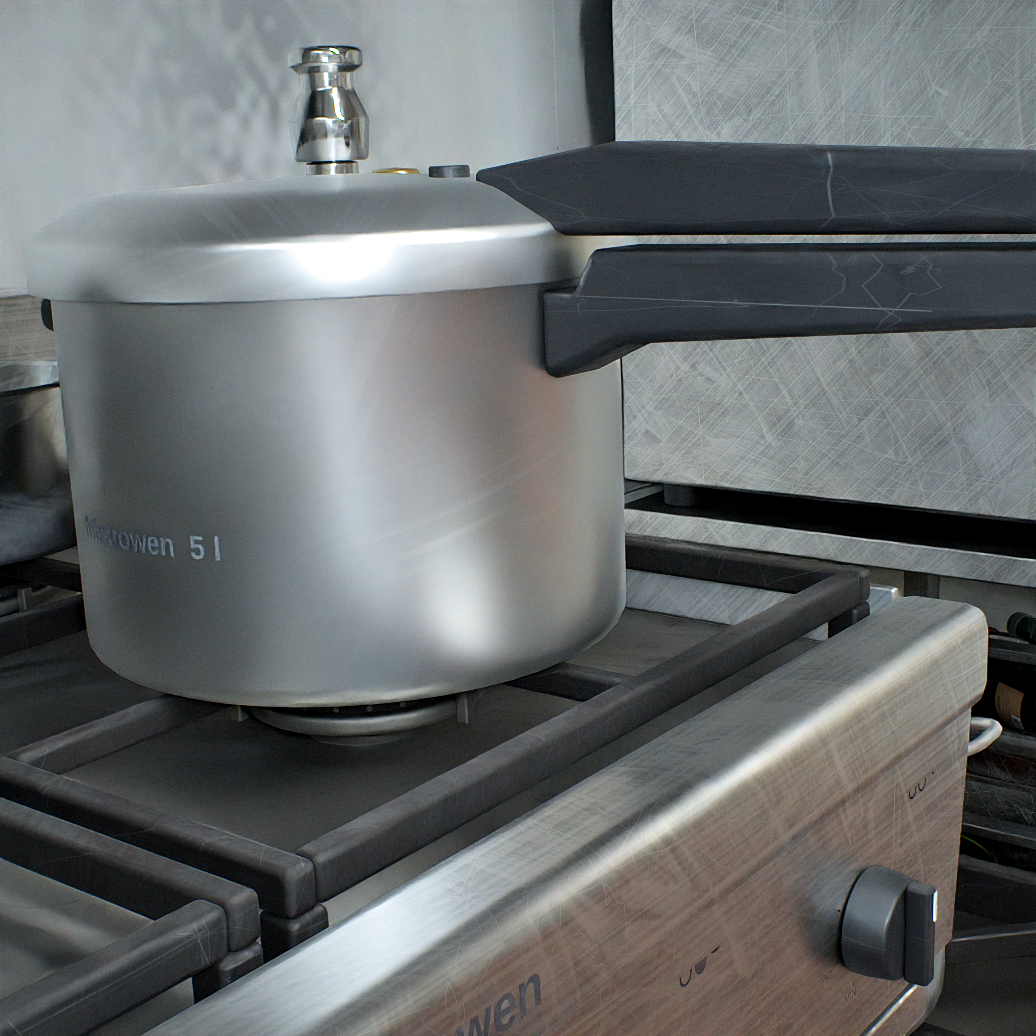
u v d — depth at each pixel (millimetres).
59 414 806
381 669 558
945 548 1511
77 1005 382
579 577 598
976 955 1271
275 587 550
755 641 643
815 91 1499
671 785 516
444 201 539
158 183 1256
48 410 799
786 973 605
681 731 564
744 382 1614
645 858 486
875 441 1537
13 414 782
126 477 566
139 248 527
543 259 547
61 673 765
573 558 593
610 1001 497
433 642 561
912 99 1442
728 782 528
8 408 780
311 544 545
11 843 482
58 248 553
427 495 548
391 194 538
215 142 1298
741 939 568
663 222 520
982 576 1492
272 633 555
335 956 414
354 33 1412
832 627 729
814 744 573
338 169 618
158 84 1245
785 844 565
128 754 655
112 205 564
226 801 602
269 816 586
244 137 1322
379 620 554
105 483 576
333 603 550
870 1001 684
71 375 584
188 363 538
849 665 628
